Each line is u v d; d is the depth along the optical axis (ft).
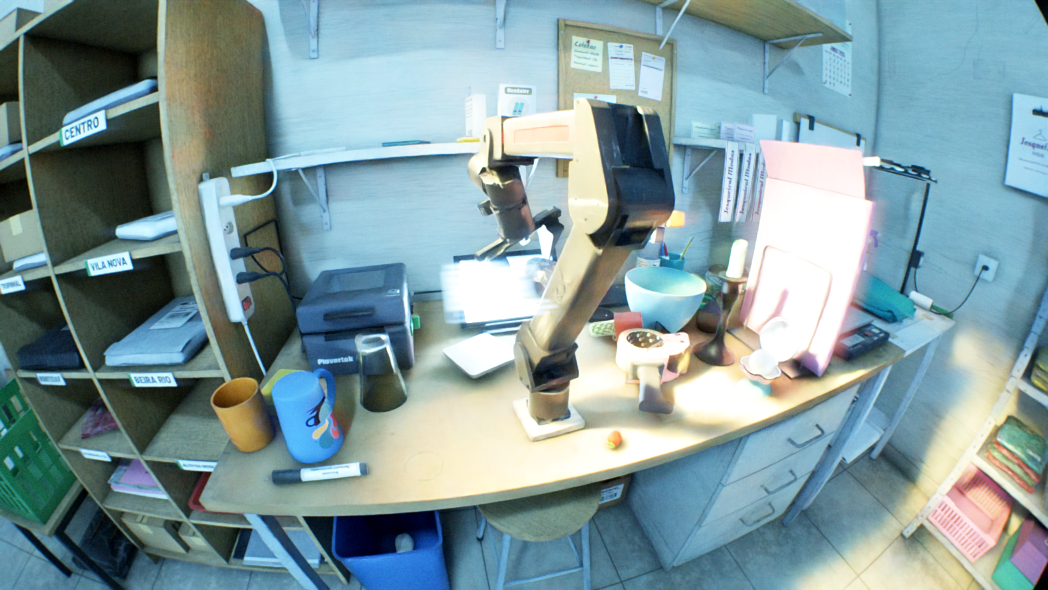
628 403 1.871
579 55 2.601
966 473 2.167
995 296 2.036
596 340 2.506
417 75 2.466
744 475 2.302
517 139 1.400
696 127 2.852
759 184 2.615
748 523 2.852
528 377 1.586
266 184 2.391
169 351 1.681
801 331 2.005
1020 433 1.358
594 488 2.451
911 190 3.154
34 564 1.399
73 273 1.391
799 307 2.016
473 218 3.006
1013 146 1.463
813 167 1.720
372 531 3.319
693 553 2.775
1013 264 1.759
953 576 1.531
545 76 2.653
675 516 2.870
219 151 1.699
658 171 1.050
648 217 0.997
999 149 1.708
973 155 2.098
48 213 1.147
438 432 1.692
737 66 2.871
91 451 1.685
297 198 2.625
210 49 1.420
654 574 2.937
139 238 1.553
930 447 2.835
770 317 2.287
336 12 2.123
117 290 1.836
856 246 1.552
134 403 1.884
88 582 1.701
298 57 2.197
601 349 2.394
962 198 2.386
